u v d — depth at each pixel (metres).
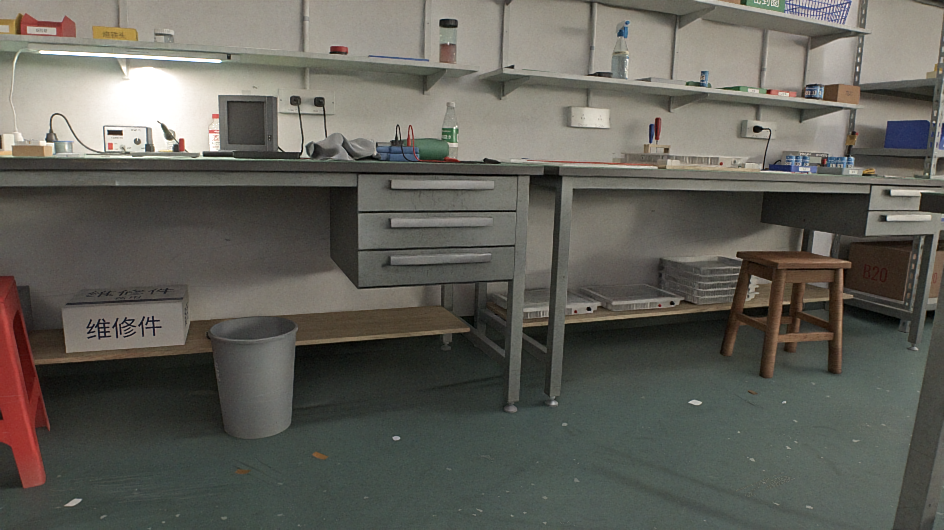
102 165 1.364
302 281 2.321
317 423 1.797
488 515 1.361
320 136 2.248
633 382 2.207
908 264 2.992
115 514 1.299
